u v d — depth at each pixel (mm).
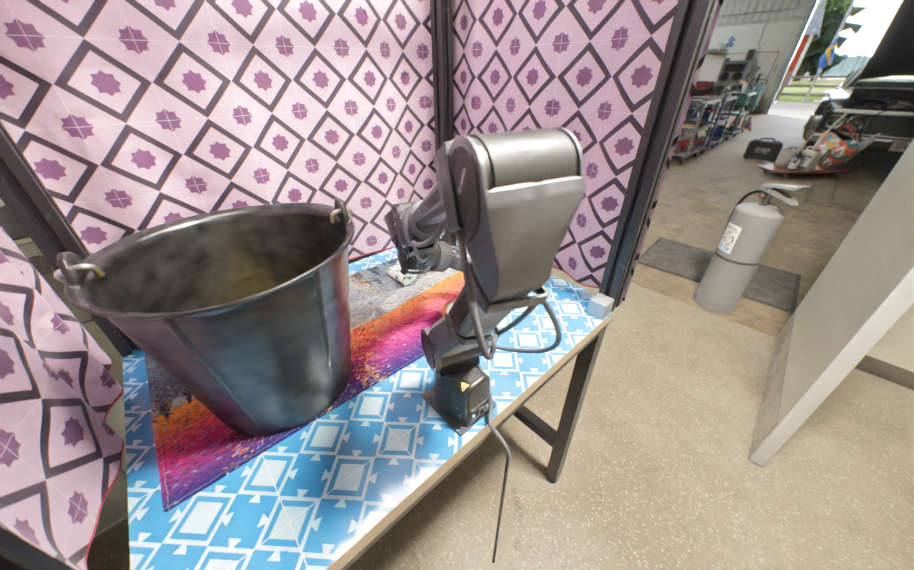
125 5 495
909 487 1103
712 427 1296
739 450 1217
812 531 1000
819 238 2747
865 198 3592
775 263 2397
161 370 586
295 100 695
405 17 786
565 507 1063
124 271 416
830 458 1188
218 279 540
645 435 1271
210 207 668
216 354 352
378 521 385
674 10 512
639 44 554
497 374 572
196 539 372
